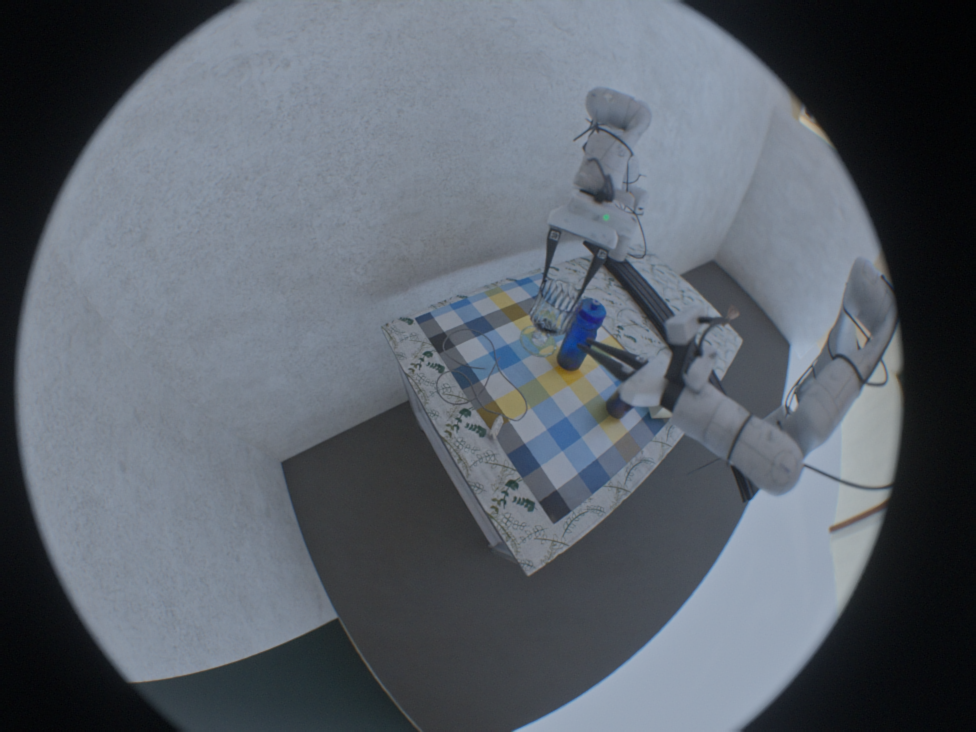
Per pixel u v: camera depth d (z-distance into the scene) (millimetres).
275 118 284
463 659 797
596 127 242
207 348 606
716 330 802
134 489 285
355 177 517
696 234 1709
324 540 1090
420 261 844
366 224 645
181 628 191
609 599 904
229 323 608
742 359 1655
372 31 190
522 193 785
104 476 196
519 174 714
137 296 330
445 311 806
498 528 500
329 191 512
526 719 562
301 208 507
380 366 1154
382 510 1186
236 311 599
